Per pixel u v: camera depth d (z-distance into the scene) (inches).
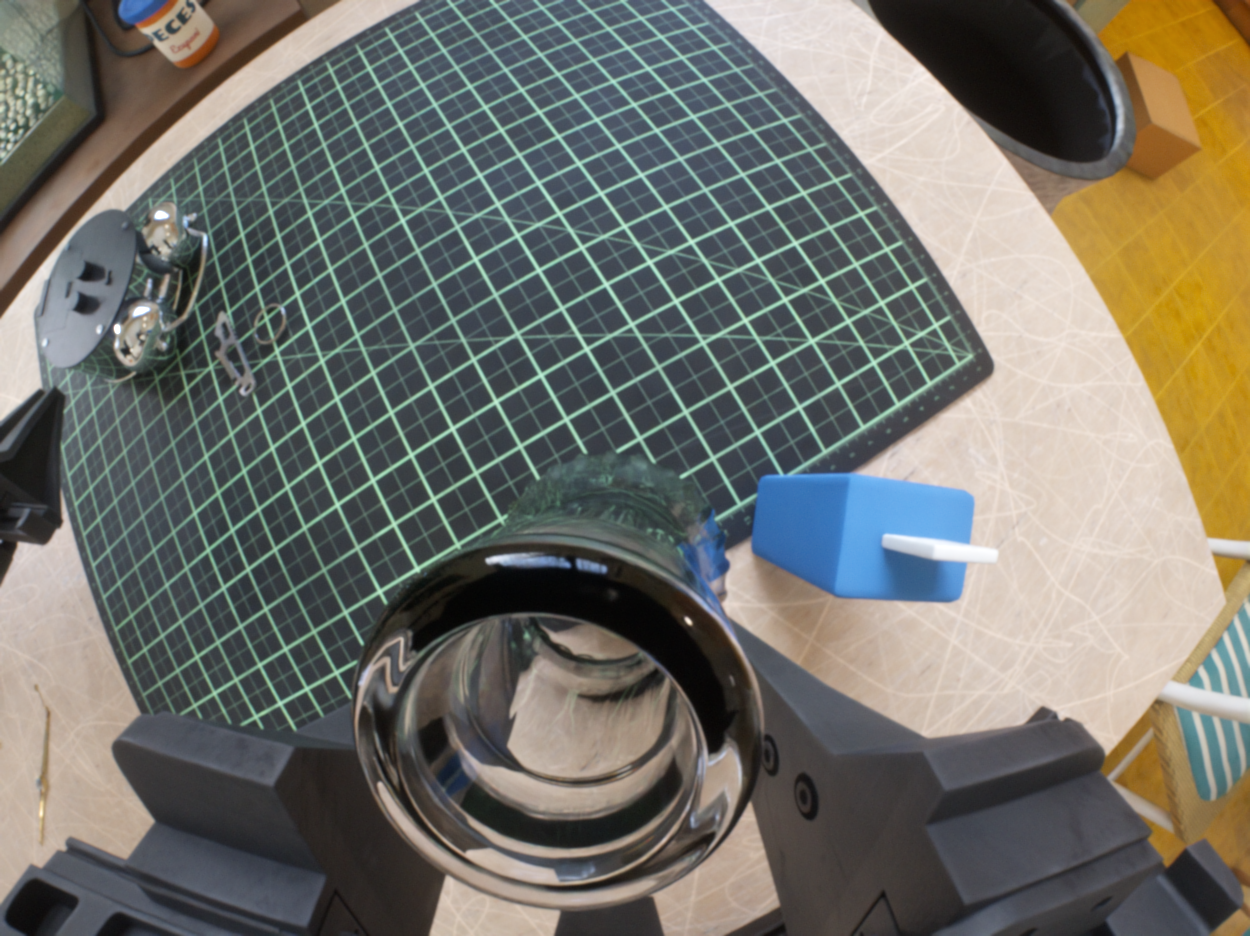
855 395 10.19
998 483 10.14
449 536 10.16
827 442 10.15
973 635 9.97
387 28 10.96
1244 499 38.37
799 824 2.89
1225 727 19.54
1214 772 19.54
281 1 12.37
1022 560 10.04
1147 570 9.93
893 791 2.01
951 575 5.98
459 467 10.23
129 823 9.93
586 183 10.51
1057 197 17.98
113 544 10.28
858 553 5.95
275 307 10.50
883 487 5.97
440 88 10.75
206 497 10.29
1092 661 9.85
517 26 10.85
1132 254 40.14
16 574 10.40
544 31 10.82
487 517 10.17
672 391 10.24
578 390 10.27
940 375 10.19
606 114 10.61
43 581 10.36
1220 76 41.76
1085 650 9.87
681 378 10.25
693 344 10.28
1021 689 9.87
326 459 10.28
